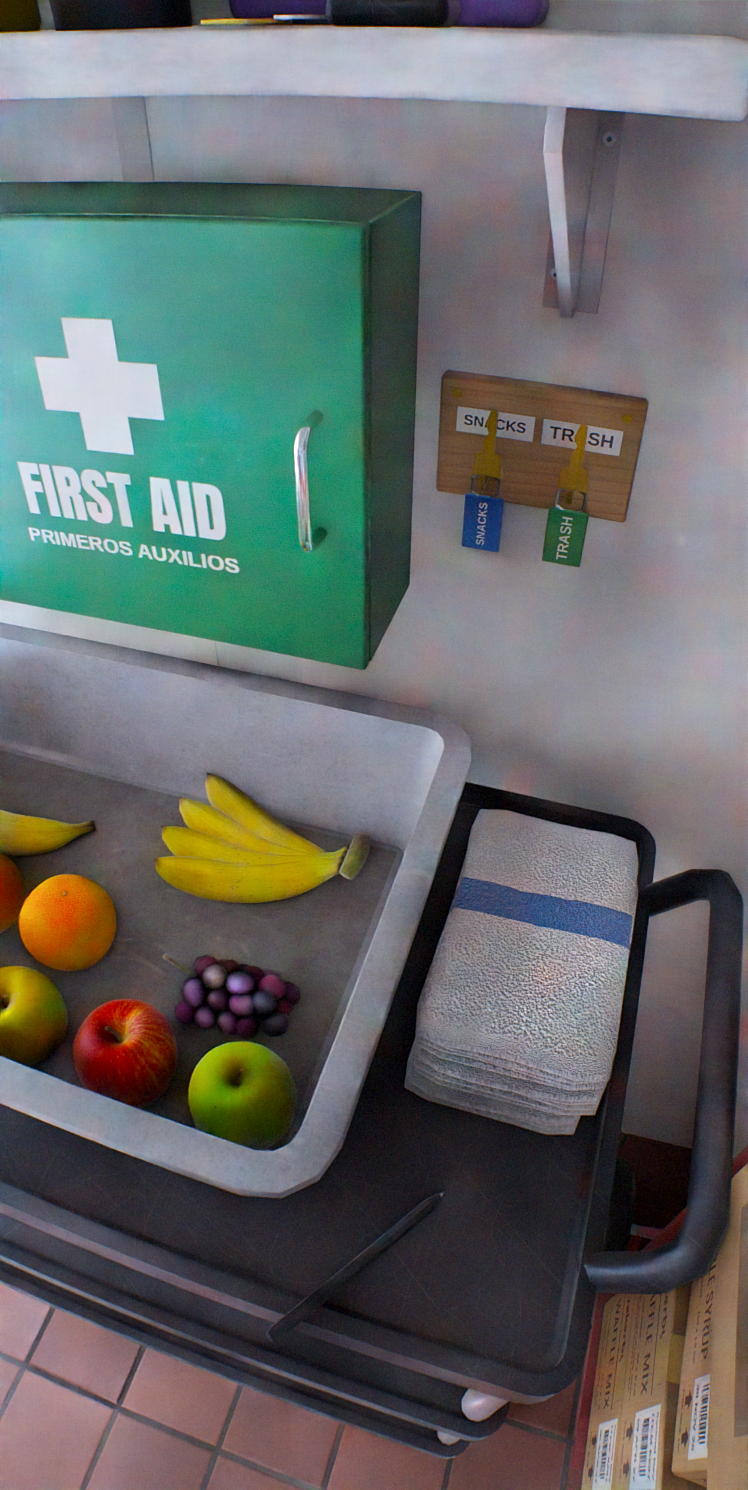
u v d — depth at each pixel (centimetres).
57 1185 53.2
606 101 26.6
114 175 53.5
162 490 56.3
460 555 66.5
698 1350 77.8
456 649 72.9
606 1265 47.1
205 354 48.6
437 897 70.8
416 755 68.8
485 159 46.7
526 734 76.9
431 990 54.6
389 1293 48.8
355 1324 46.0
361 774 71.7
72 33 30.1
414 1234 51.4
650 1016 101.3
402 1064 60.1
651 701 70.1
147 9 37.3
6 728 82.6
